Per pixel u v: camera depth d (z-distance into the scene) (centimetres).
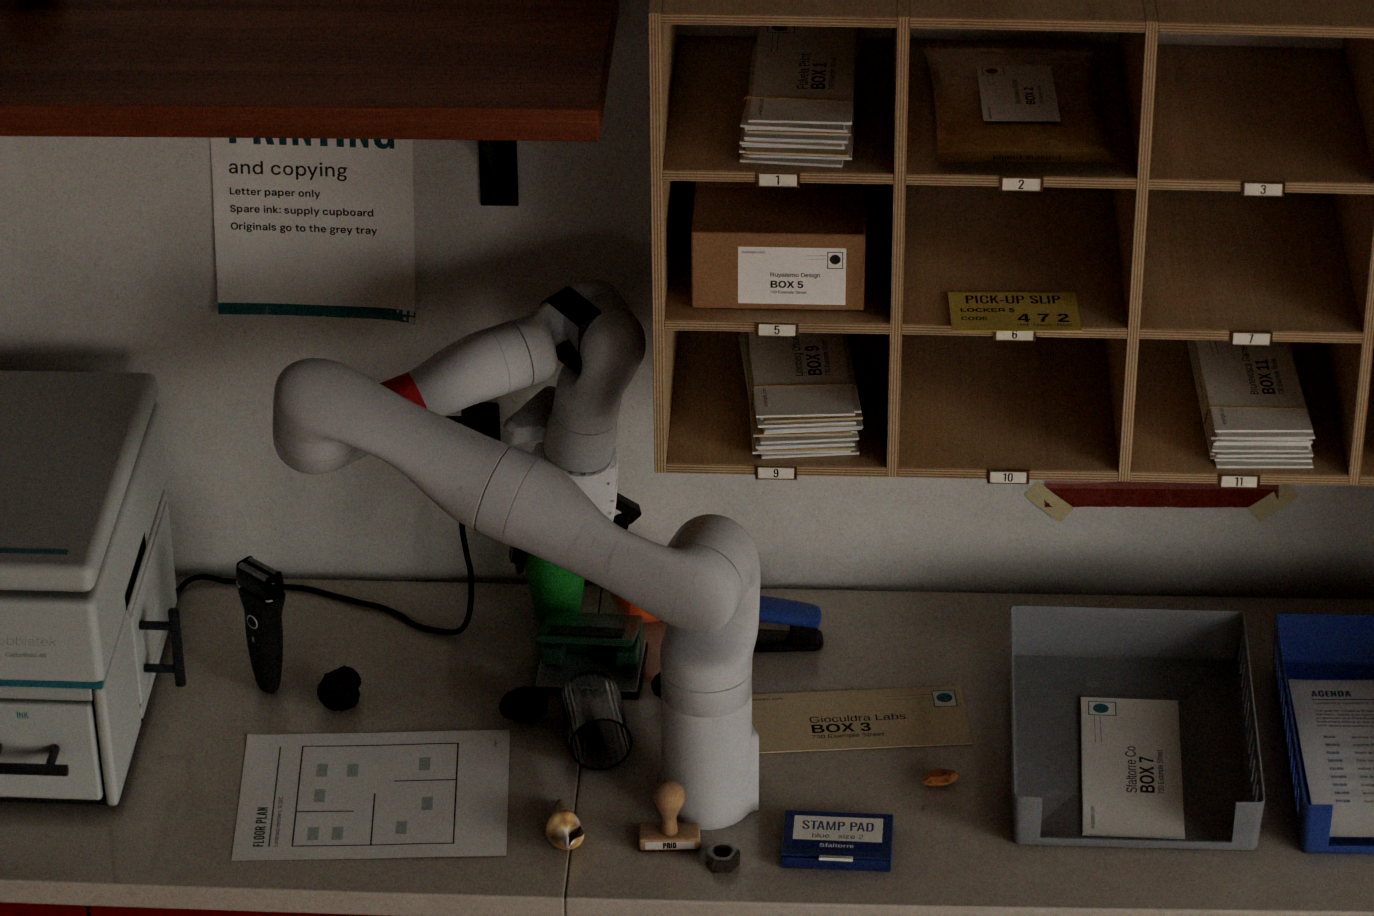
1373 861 362.7
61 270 390.6
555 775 376.3
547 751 379.9
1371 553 402.4
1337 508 399.5
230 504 405.6
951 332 354.3
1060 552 404.1
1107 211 373.9
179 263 389.5
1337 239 368.6
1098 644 392.6
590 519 353.4
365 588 406.1
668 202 358.5
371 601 403.9
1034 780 374.3
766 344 372.9
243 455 402.1
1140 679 389.6
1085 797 371.3
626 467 400.7
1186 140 351.3
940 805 371.5
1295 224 371.4
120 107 346.3
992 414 371.3
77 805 371.9
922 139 351.5
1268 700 386.7
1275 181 343.8
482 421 397.8
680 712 361.4
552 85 348.9
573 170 381.6
